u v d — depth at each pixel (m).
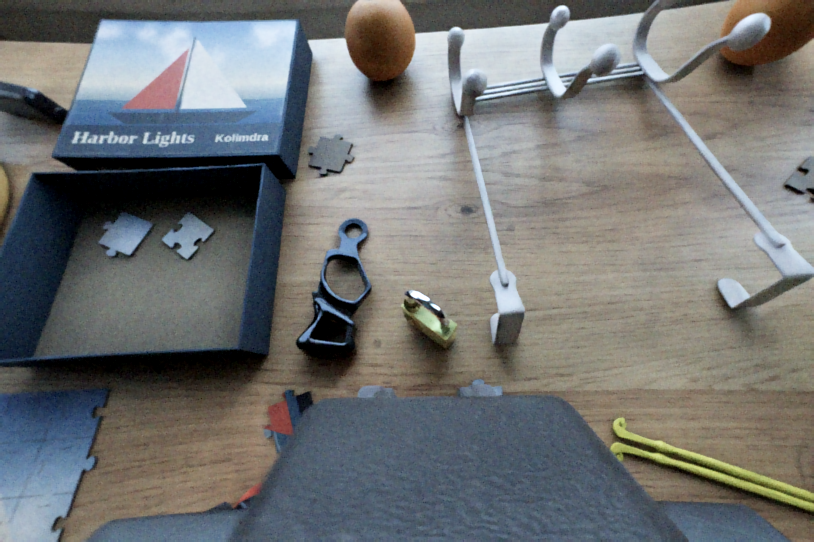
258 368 0.279
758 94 0.332
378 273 0.298
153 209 0.329
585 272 0.288
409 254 0.302
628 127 0.330
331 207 0.321
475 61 0.367
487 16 0.609
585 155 0.323
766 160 0.310
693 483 0.238
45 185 0.305
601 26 0.371
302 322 0.289
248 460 0.258
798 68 0.337
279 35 0.343
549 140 0.331
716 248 0.288
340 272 0.301
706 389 0.256
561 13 0.298
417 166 0.330
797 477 0.237
